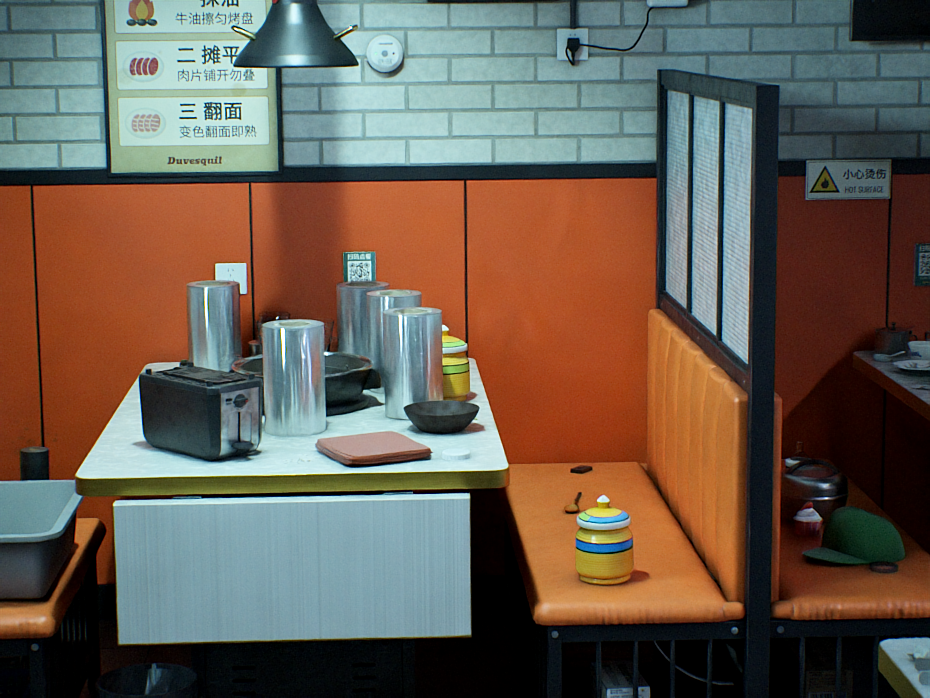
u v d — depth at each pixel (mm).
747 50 5502
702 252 4890
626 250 5577
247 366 4922
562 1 5458
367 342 5070
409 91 5476
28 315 5526
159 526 4109
